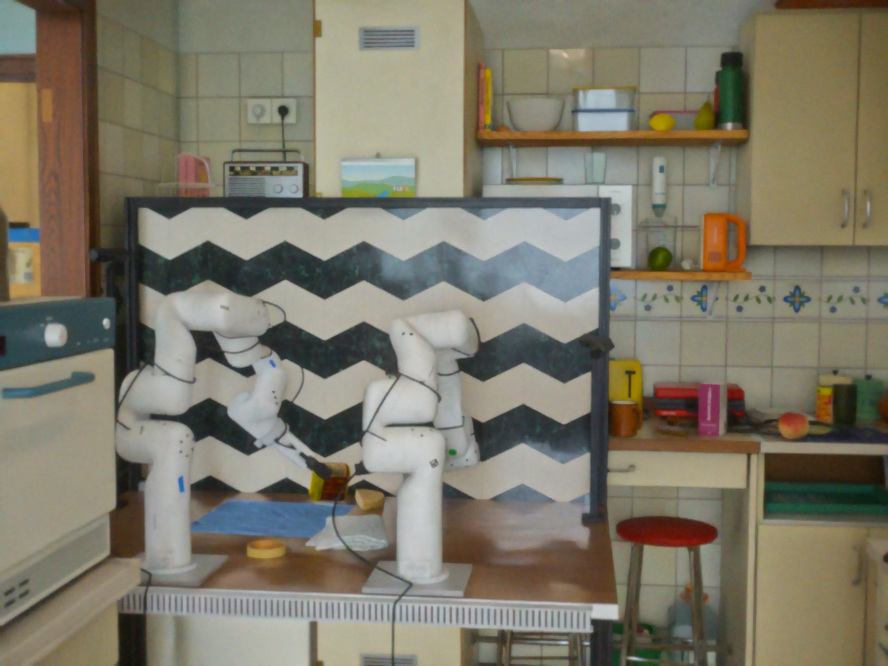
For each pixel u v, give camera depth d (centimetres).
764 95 341.7
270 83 391.1
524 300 316.2
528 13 381.0
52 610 168.2
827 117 340.2
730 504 363.4
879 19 336.7
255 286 324.5
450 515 301.5
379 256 319.9
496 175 385.1
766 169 343.1
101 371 186.6
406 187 325.5
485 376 318.9
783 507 335.0
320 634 338.7
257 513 302.4
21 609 162.7
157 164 375.4
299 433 326.1
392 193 326.0
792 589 324.8
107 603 182.1
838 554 322.8
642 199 380.5
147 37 367.3
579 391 316.2
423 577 236.4
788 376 379.5
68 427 174.5
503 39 382.4
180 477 243.1
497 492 320.8
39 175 319.6
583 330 314.9
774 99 341.5
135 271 325.4
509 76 382.3
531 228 314.6
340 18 325.2
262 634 340.9
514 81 382.3
